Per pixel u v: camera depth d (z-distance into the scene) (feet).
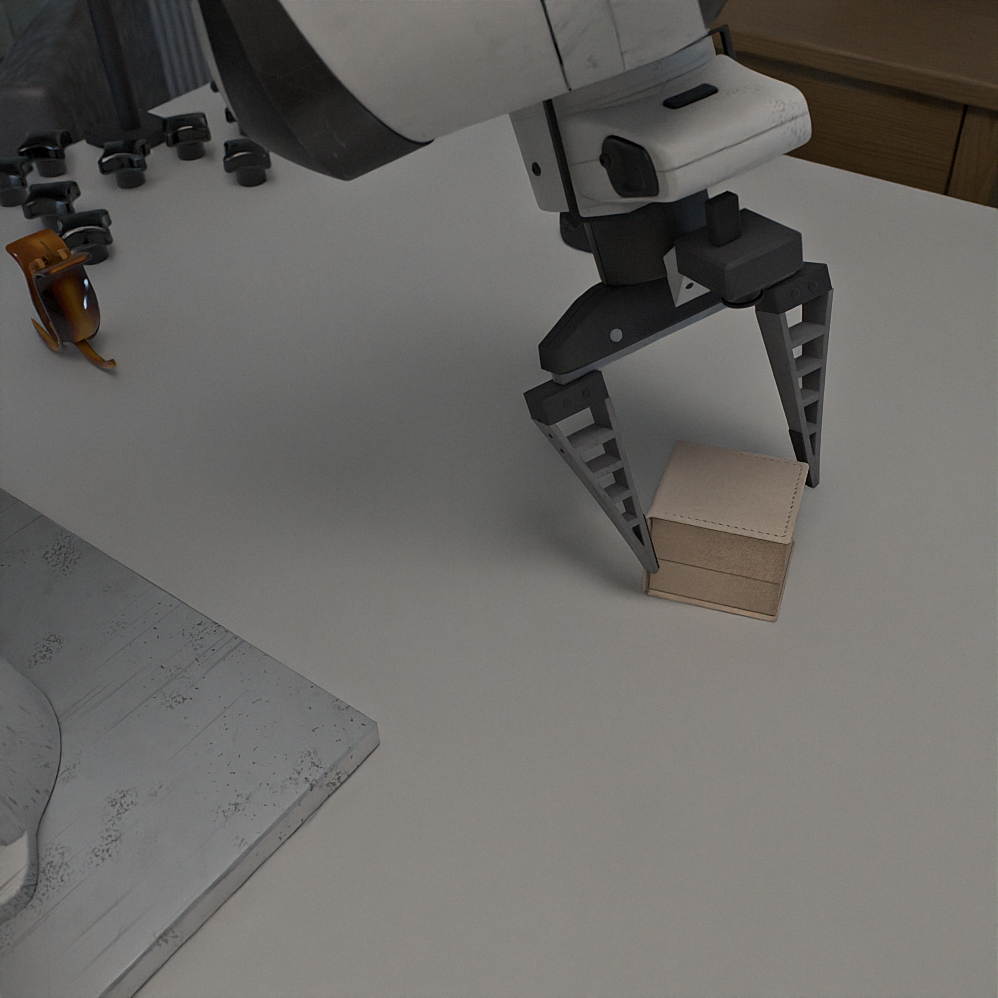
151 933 1.423
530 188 2.993
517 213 2.894
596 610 1.870
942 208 2.819
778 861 1.520
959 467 2.095
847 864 1.512
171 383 2.402
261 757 1.615
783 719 1.691
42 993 1.372
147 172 3.163
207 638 1.787
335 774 1.610
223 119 3.410
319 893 1.514
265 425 2.280
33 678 1.742
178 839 1.521
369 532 2.033
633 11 1.157
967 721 1.674
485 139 3.228
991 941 1.425
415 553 1.988
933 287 2.553
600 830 1.566
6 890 1.441
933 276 2.587
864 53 3.552
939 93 3.449
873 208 2.834
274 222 2.914
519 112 1.529
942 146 3.578
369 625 1.867
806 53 3.650
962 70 3.421
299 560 1.987
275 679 1.720
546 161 1.532
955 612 1.833
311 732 1.643
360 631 1.858
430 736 1.696
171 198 3.039
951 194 3.636
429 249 2.777
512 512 2.056
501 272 2.682
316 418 2.290
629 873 1.516
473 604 1.892
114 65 3.161
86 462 2.216
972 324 2.438
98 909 1.451
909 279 2.582
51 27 4.794
